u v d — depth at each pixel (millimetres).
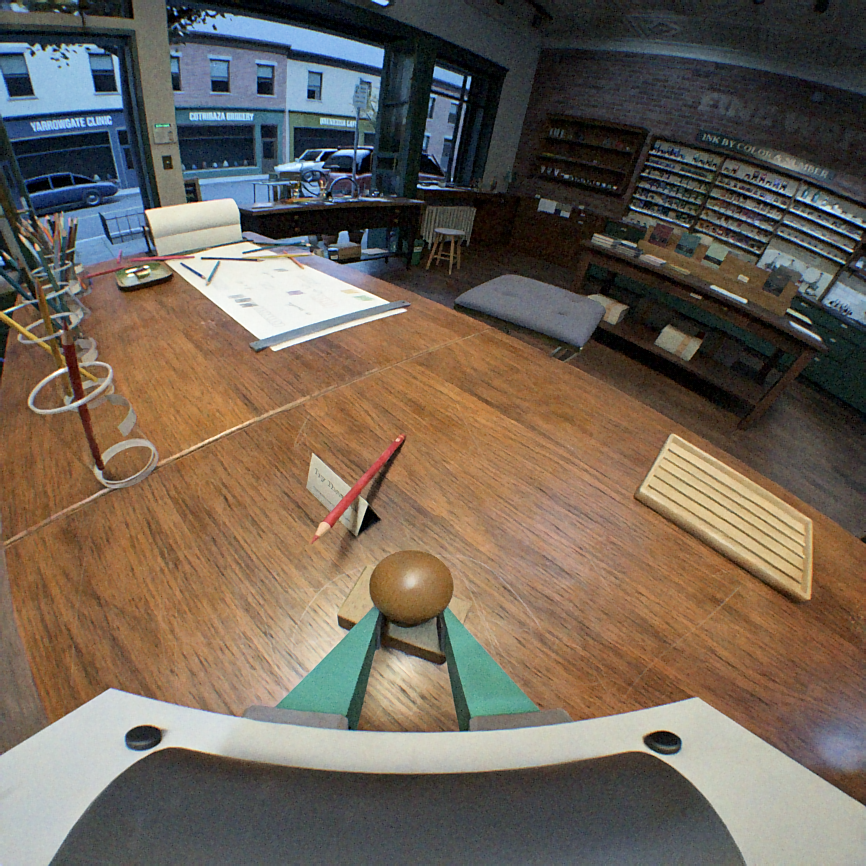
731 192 2794
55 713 116
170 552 216
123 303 497
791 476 1756
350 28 1888
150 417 311
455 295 2960
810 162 2165
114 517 225
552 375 472
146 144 1614
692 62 2257
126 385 341
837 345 2548
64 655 142
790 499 350
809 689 178
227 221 772
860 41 1089
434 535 268
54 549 191
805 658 199
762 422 2188
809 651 204
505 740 50
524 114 3714
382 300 585
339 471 301
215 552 225
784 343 1636
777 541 289
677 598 244
